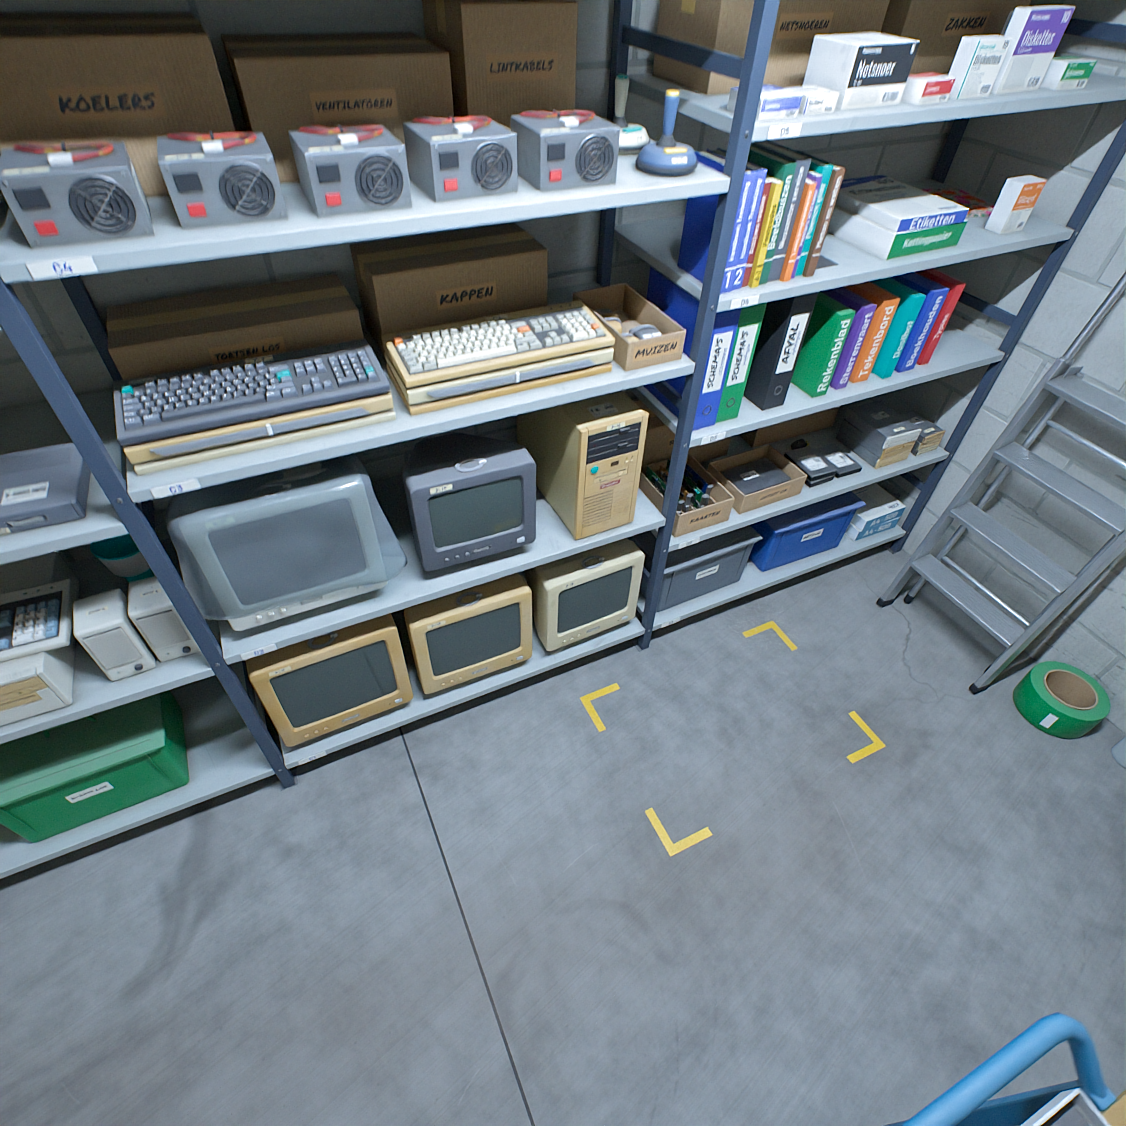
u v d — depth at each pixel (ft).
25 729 4.462
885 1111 4.704
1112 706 6.954
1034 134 6.093
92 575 5.442
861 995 5.192
